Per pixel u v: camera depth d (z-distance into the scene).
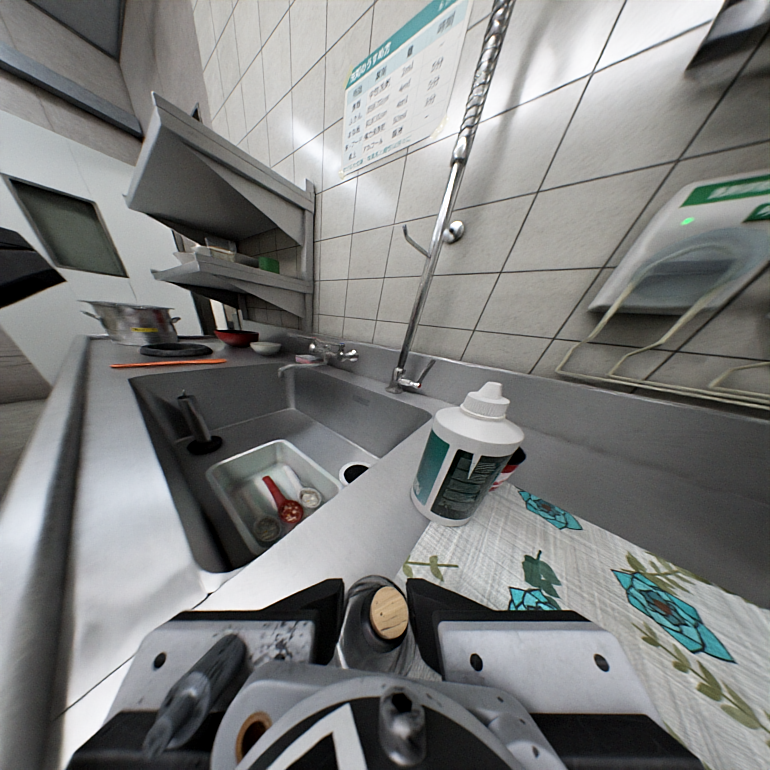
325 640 0.075
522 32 0.290
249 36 0.565
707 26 0.218
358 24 0.404
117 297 1.420
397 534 0.184
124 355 0.632
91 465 0.221
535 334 0.393
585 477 0.293
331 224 0.604
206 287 0.976
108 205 1.229
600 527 0.214
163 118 0.364
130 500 0.188
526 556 0.176
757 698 0.115
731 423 0.274
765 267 0.240
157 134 0.388
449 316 0.482
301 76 0.511
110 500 0.186
